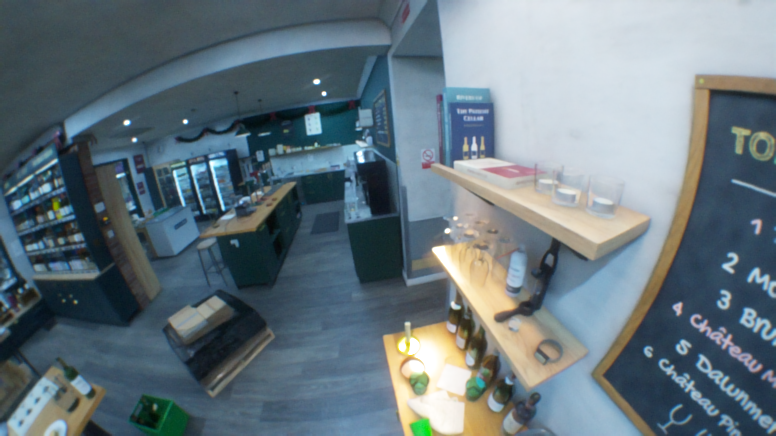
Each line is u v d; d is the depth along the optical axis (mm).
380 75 2522
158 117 3002
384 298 2563
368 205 2858
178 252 3818
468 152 684
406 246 2549
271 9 1204
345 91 5229
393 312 2333
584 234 242
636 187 269
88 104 1179
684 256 176
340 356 1823
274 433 1094
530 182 459
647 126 228
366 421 1237
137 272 2212
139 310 2118
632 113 250
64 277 1310
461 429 575
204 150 5720
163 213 3979
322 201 6398
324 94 5221
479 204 874
